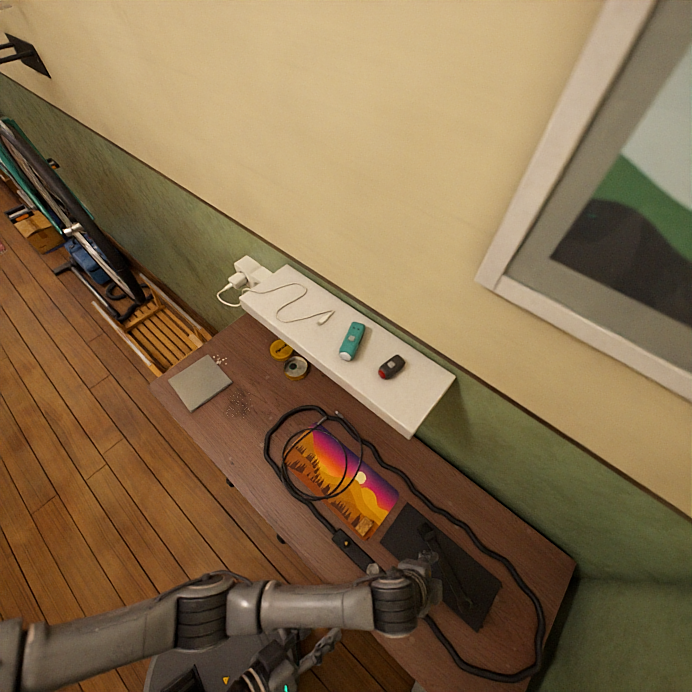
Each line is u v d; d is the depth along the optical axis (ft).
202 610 1.547
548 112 0.958
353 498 2.745
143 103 2.596
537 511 2.528
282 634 3.639
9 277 7.979
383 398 2.008
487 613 2.317
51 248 8.563
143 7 1.847
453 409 2.408
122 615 1.429
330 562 2.487
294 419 3.147
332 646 1.918
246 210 2.590
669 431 1.345
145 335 6.976
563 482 2.068
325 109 1.487
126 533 4.892
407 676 4.043
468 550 2.547
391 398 2.009
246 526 4.997
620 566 2.229
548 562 2.503
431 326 1.977
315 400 3.265
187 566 4.676
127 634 1.374
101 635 1.325
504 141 1.089
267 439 2.987
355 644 4.220
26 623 4.218
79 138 4.477
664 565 1.901
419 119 1.233
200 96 2.041
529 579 2.438
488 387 1.975
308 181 1.883
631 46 0.716
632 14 0.676
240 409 3.194
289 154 1.843
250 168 2.185
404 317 2.101
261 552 4.830
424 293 1.835
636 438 1.482
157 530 4.930
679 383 1.113
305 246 2.349
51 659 1.193
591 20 0.777
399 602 1.510
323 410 3.206
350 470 2.876
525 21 0.860
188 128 2.383
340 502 2.725
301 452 2.958
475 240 1.407
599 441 1.648
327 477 2.838
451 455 2.928
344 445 3.002
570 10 0.790
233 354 3.556
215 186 2.681
